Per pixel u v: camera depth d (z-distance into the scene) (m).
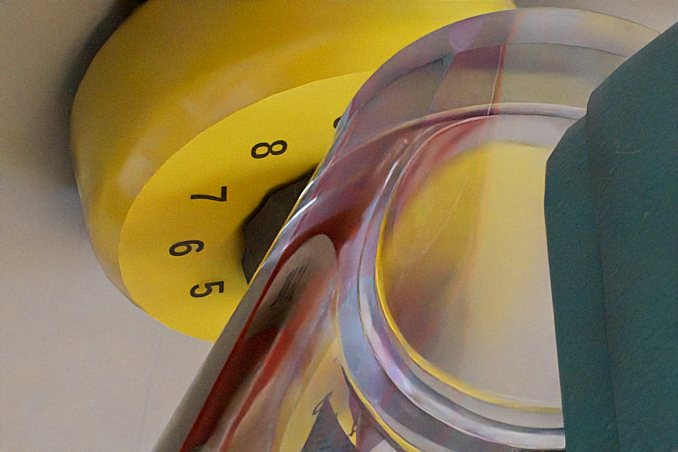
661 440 0.072
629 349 0.077
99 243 0.354
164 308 0.369
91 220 0.353
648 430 0.073
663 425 0.072
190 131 0.331
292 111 0.333
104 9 0.354
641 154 0.086
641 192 0.084
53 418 0.458
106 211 0.347
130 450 0.478
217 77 0.329
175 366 0.454
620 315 0.079
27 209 0.394
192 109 0.331
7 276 0.410
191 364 0.455
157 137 0.334
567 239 0.088
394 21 0.332
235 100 0.329
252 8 0.333
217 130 0.331
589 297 0.083
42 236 0.402
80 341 0.436
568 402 0.080
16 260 0.406
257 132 0.335
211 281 0.366
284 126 0.335
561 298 0.085
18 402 0.449
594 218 0.087
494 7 0.351
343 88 0.331
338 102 0.334
